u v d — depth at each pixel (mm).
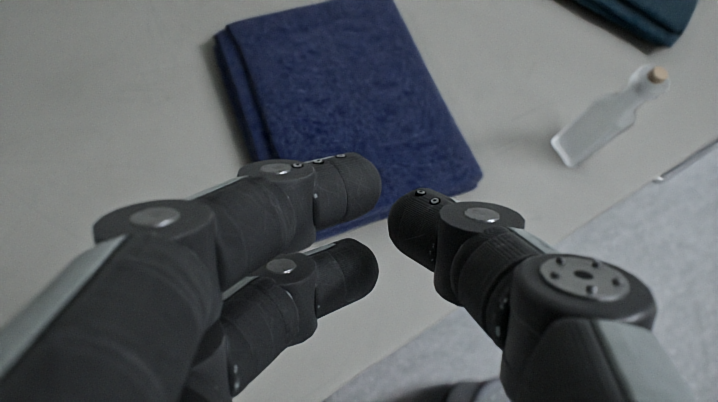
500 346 114
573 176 419
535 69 461
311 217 135
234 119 389
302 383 320
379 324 343
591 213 408
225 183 122
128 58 396
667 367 80
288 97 371
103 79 385
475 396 962
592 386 74
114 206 346
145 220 97
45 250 328
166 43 407
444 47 454
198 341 85
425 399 1191
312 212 135
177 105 386
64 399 53
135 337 67
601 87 465
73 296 70
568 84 460
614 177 426
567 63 470
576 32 489
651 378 74
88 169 354
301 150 354
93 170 354
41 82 375
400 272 361
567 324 88
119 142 366
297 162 140
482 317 117
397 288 356
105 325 65
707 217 1539
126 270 78
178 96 389
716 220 1540
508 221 135
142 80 390
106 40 399
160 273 82
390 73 396
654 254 1456
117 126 371
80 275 77
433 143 377
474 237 129
